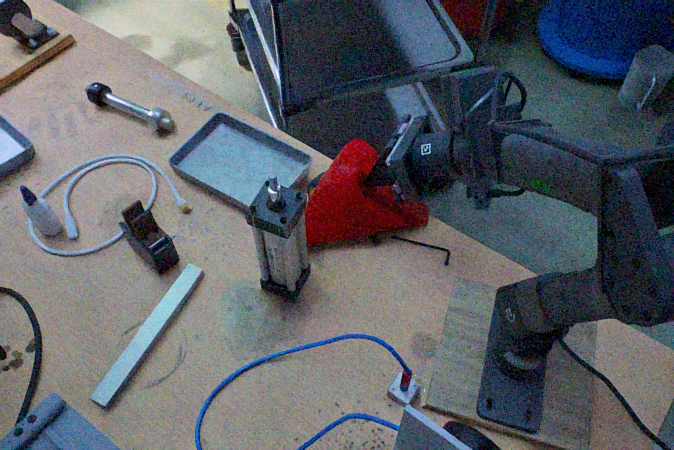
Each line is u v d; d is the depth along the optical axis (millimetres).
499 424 770
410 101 2017
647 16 2196
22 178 1010
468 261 920
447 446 519
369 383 815
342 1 1783
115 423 788
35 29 1150
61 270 913
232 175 1010
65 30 1182
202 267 915
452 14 2483
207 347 844
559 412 779
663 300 443
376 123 1963
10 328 862
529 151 597
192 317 869
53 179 1009
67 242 941
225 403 801
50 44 1159
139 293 891
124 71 1153
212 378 819
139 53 1181
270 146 1039
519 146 612
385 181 868
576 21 2321
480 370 809
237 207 977
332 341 789
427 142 778
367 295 888
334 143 1915
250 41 2173
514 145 619
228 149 1042
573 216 2047
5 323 866
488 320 849
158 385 815
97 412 796
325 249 933
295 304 880
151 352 840
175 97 1115
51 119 1083
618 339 851
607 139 2236
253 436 777
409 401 782
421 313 872
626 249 464
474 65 1621
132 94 1119
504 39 2547
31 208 898
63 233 950
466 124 707
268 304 880
